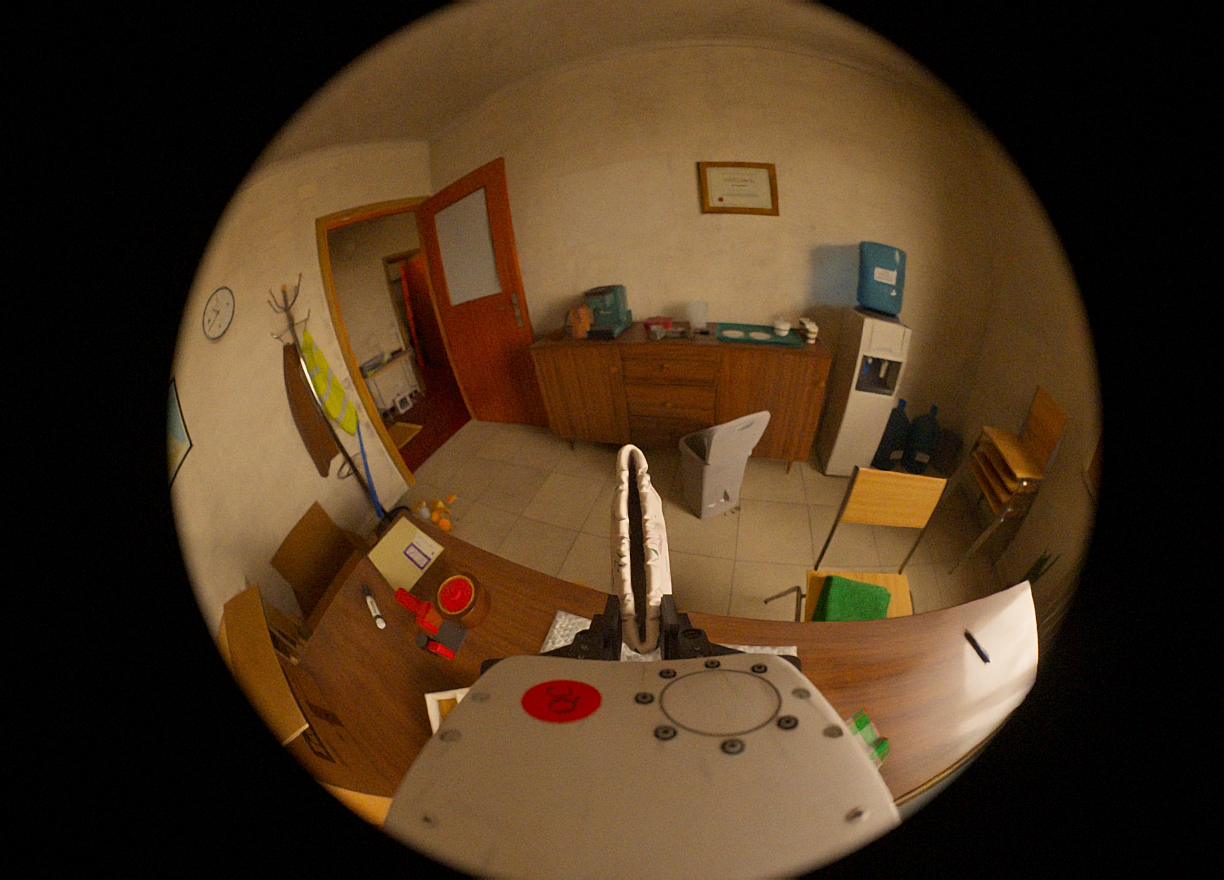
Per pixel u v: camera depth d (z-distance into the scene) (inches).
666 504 62.59
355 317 93.23
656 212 53.25
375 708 8.12
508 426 97.03
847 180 34.08
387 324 113.98
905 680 7.98
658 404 61.84
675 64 26.16
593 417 69.16
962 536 36.00
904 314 45.77
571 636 15.65
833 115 24.07
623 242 59.51
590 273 66.23
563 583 19.12
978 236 21.15
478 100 33.61
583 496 66.96
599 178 50.68
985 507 34.78
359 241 79.31
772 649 13.33
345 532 46.83
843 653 11.66
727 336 53.86
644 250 59.50
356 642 12.30
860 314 42.22
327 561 41.89
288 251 21.16
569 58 25.42
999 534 26.61
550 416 73.20
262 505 24.69
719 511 58.05
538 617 16.88
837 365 56.25
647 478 6.75
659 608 5.70
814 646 12.75
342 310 84.41
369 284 95.56
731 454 47.37
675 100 33.92
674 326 62.83
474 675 12.86
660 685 2.37
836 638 12.67
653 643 4.63
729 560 49.34
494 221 56.89
